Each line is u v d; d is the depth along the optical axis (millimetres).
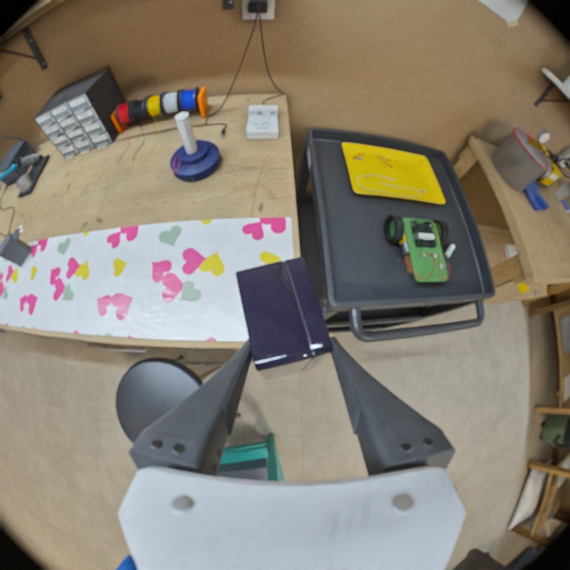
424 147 624
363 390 103
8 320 325
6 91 229
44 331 335
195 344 360
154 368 595
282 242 418
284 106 541
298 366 189
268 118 508
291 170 469
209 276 392
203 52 409
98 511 791
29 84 269
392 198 588
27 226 399
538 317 1397
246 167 465
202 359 1191
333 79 516
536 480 826
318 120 671
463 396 1191
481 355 1276
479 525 833
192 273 392
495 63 315
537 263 467
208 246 408
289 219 432
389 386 1203
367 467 73
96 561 579
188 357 1187
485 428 1118
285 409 1144
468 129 603
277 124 482
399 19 299
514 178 514
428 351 1271
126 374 581
